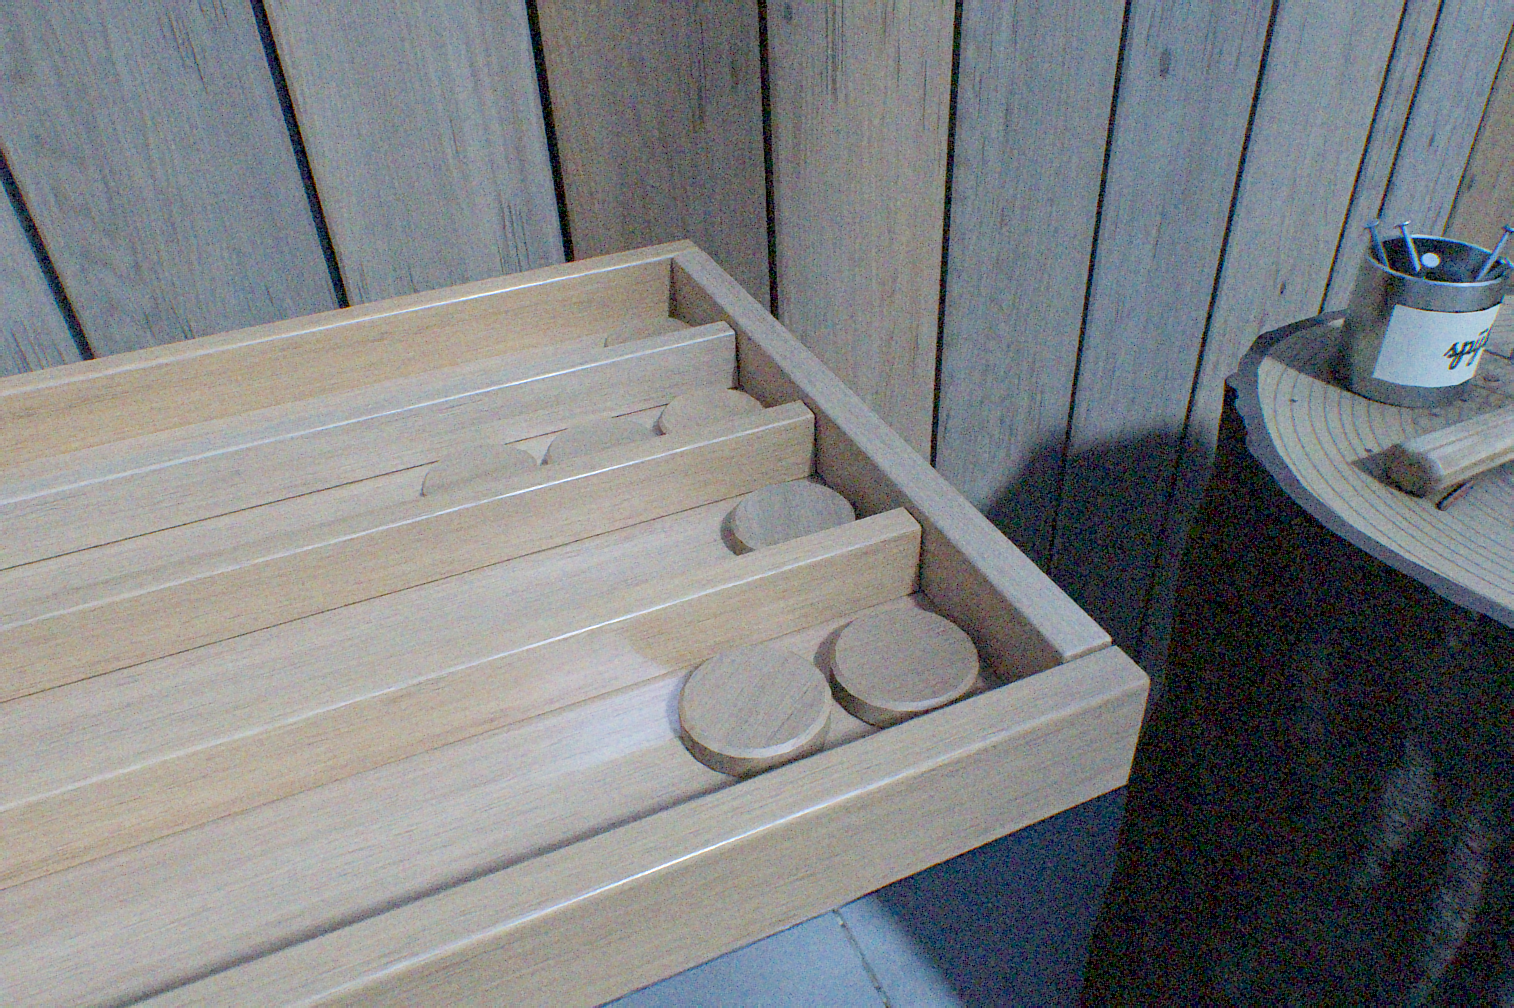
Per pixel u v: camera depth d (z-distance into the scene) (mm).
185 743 324
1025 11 687
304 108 551
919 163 715
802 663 370
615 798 342
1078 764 330
